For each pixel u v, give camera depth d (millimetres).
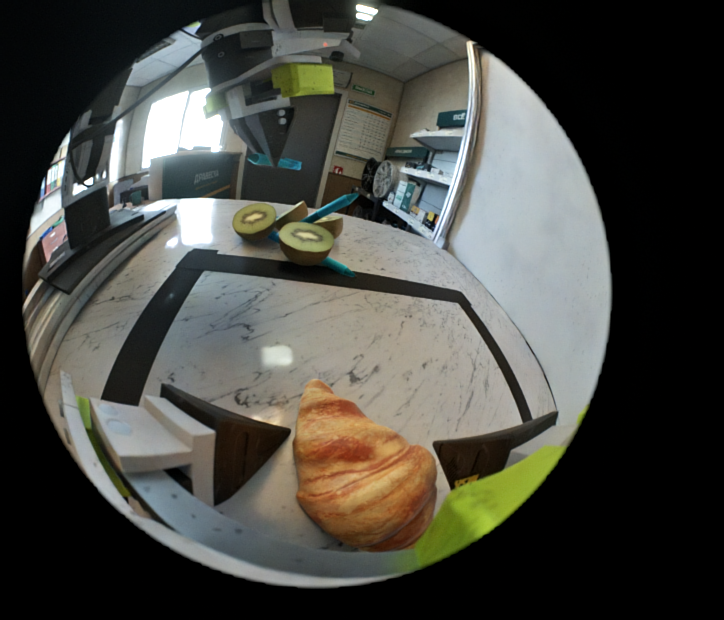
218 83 62
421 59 571
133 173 1624
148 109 990
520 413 88
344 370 126
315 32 495
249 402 95
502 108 125
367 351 143
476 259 378
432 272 305
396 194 1226
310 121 1839
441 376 132
